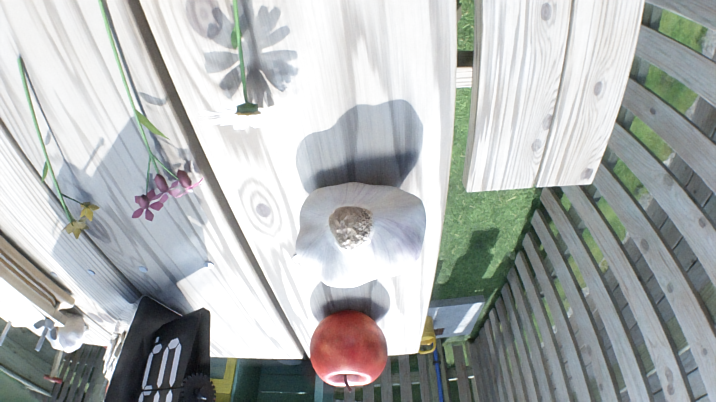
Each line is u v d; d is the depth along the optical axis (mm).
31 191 194
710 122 519
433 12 105
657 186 407
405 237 139
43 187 192
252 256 248
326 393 1623
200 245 228
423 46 117
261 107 146
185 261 244
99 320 363
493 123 411
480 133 427
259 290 267
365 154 162
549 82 345
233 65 130
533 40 308
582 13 259
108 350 266
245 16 113
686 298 334
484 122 412
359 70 129
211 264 242
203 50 124
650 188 429
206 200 194
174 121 153
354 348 242
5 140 157
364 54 123
